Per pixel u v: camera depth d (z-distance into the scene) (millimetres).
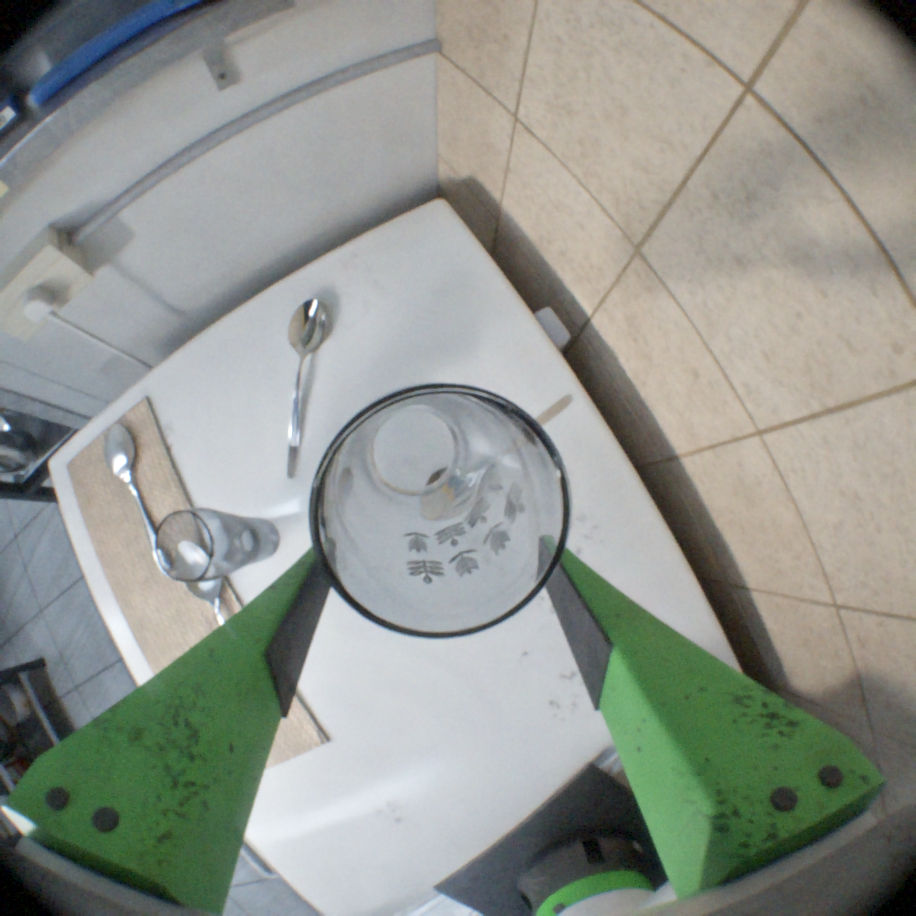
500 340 471
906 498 209
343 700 416
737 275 273
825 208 174
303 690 416
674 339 389
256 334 463
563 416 462
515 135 402
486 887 364
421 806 402
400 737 413
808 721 53
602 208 368
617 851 345
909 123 94
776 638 458
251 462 445
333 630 426
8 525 1245
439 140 556
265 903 1091
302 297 470
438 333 469
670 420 474
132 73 173
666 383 442
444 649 428
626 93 246
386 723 415
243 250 562
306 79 358
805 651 403
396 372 462
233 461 444
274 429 450
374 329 468
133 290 481
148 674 408
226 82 301
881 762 293
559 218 439
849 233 169
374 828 395
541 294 592
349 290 473
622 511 452
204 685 67
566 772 412
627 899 266
